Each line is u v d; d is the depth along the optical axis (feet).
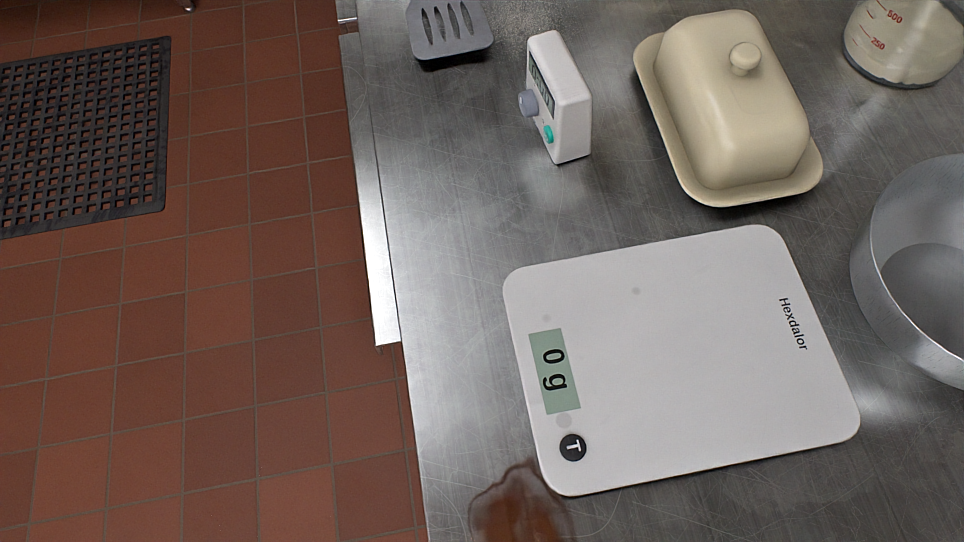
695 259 1.643
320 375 4.696
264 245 5.187
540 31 2.083
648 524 1.431
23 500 4.396
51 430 4.599
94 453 4.516
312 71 5.970
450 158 1.881
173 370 4.758
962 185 1.636
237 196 5.402
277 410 4.596
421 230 1.780
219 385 4.694
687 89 1.759
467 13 2.131
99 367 4.792
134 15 6.382
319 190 5.395
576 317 1.588
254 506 4.319
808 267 1.685
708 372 1.515
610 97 1.955
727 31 1.784
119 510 4.342
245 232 5.247
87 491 4.405
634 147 1.872
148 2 6.454
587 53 2.035
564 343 1.558
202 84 5.955
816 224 1.739
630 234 1.749
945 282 1.641
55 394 4.715
